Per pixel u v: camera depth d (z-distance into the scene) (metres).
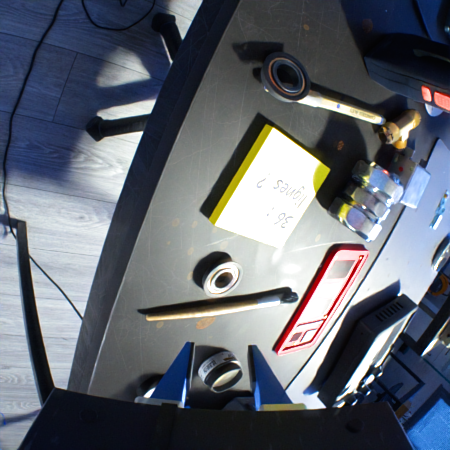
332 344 0.484
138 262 0.232
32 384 1.195
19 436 1.311
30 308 0.623
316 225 0.313
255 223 0.259
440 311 1.168
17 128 0.764
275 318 0.359
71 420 0.090
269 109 0.224
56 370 1.226
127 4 0.746
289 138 0.246
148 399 0.123
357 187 0.278
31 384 1.192
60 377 1.256
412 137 0.333
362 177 0.275
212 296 0.277
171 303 0.268
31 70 0.711
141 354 0.281
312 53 0.218
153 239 0.229
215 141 0.216
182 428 0.095
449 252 0.593
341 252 0.351
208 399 0.385
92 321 0.280
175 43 0.769
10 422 1.233
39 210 0.906
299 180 0.260
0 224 0.855
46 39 0.690
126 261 0.230
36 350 0.538
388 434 0.088
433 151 0.370
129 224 0.234
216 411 0.104
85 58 0.771
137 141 0.967
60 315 1.114
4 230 0.870
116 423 0.093
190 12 0.840
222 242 0.263
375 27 0.233
